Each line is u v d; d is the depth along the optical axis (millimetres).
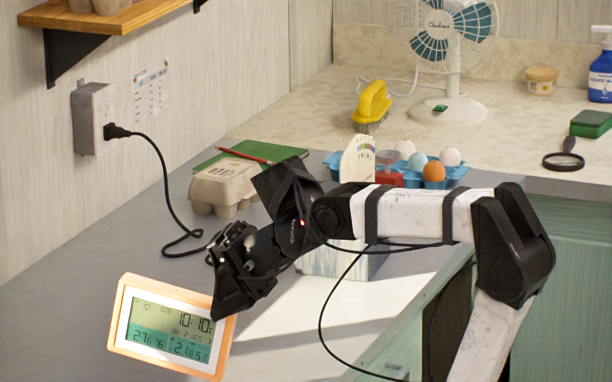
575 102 3868
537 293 2164
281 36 3914
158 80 3391
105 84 3125
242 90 3757
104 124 3115
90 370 2625
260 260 2313
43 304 2860
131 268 3000
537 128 3697
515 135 3655
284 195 2266
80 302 2866
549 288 3480
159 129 3422
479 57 4038
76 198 3155
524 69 4003
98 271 2990
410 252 3051
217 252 2318
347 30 4151
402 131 3691
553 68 3944
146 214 3246
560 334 3502
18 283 2945
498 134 3663
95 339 2729
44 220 3061
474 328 2176
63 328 2770
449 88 3795
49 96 3026
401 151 3423
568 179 3394
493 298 2122
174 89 3461
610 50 3826
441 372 4362
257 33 3793
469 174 3429
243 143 3592
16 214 2974
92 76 3155
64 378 2601
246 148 3562
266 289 2345
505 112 3806
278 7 3880
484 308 2153
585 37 3942
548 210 3451
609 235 3415
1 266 2940
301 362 2641
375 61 4147
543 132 3671
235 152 3515
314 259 2947
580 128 3630
